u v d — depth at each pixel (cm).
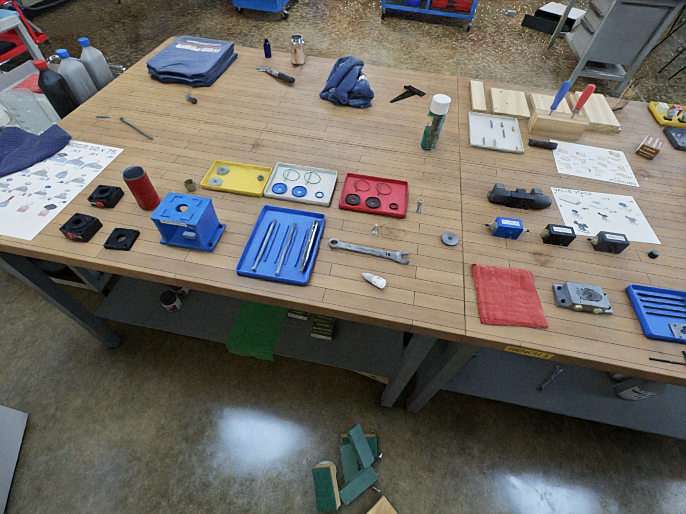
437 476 139.0
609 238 95.5
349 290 86.0
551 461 144.4
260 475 136.2
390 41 411.9
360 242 95.9
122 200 101.3
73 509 126.7
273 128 128.3
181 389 154.7
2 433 129.9
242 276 86.9
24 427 140.6
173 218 83.8
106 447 139.4
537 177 118.1
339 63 138.7
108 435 142.0
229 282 85.6
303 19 441.8
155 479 133.6
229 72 153.8
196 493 131.6
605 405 139.1
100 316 151.8
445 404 156.5
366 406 154.2
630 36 315.2
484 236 99.7
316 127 130.2
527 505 134.5
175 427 145.1
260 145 121.4
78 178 106.0
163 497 130.3
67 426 143.3
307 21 438.2
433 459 142.7
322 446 143.5
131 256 89.0
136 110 131.3
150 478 133.7
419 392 133.1
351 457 135.1
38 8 401.5
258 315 155.9
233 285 85.1
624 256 97.7
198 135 123.2
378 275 89.2
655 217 108.5
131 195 102.7
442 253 94.9
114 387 153.7
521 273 90.1
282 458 140.1
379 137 128.2
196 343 168.3
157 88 142.0
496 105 144.4
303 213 100.1
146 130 123.4
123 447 139.7
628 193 115.2
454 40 424.0
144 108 132.2
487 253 95.8
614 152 129.9
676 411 139.0
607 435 151.8
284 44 391.0
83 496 129.2
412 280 88.8
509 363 148.0
